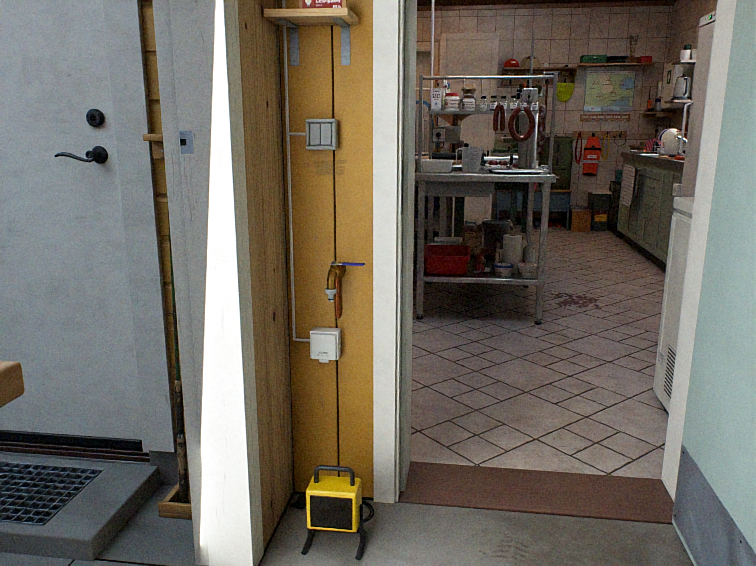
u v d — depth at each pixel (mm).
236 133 1434
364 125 1734
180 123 1407
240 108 1453
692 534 1698
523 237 4051
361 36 1681
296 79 1730
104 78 1821
